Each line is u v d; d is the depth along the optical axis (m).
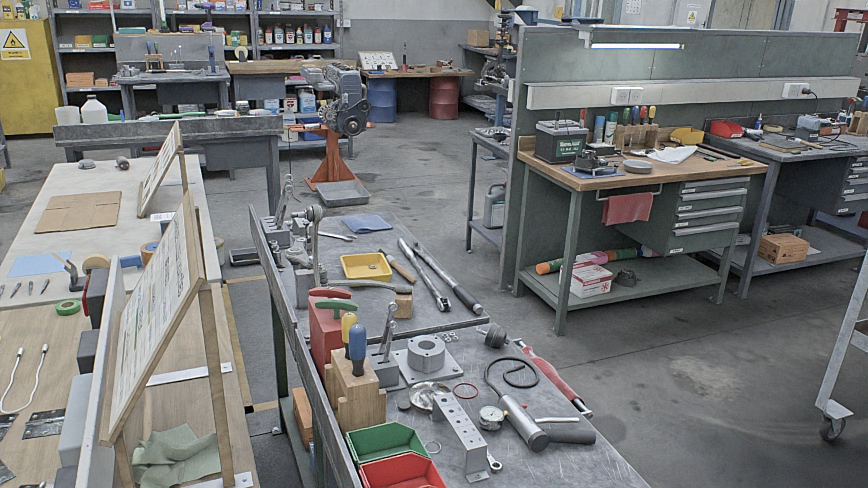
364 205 5.001
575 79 3.345
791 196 4.042
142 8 6.756
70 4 6.425
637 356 3.114
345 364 1.187
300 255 1.735
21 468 1.202
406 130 7.476
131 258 2.044
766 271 3.726
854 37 4.024
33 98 6.374
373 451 1.166
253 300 3.498
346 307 1.288
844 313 3.608
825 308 3.657
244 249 4.059
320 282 1.629
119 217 2.486
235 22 7.243
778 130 3.902
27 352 1.565
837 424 2.517
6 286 1.921
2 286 1.902
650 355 3.126
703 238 3.406
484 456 1.124
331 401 1.257
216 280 2.029
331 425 1.122
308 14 7.065
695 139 3.654
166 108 6.872
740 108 3.876
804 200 3.957
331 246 2.052
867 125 3.899
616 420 2.649
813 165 3.871
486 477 1.121
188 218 1.233
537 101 3.193
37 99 6.391
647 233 3.467
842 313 3.607
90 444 1.035
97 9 6.398
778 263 3.801
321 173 5.454
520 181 3.460
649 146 3.508
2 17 6.377
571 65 3.303
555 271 3.589
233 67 5.468
